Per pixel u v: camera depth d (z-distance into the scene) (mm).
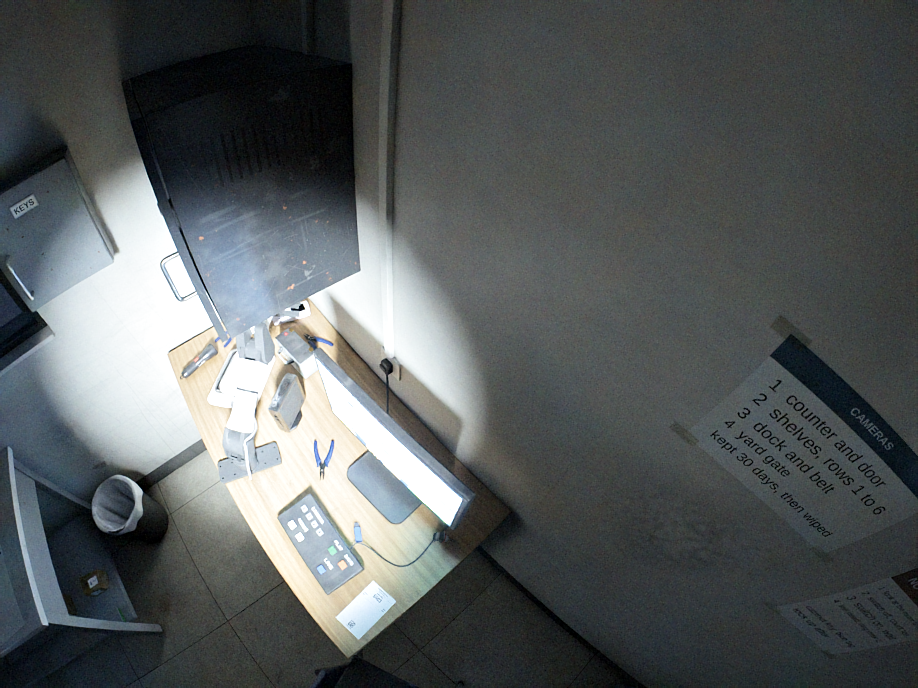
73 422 939
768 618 444
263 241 655
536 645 1281
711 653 625
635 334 437
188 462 1565
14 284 532
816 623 359
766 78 202
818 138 195
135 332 1021
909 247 169
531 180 436
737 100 230
